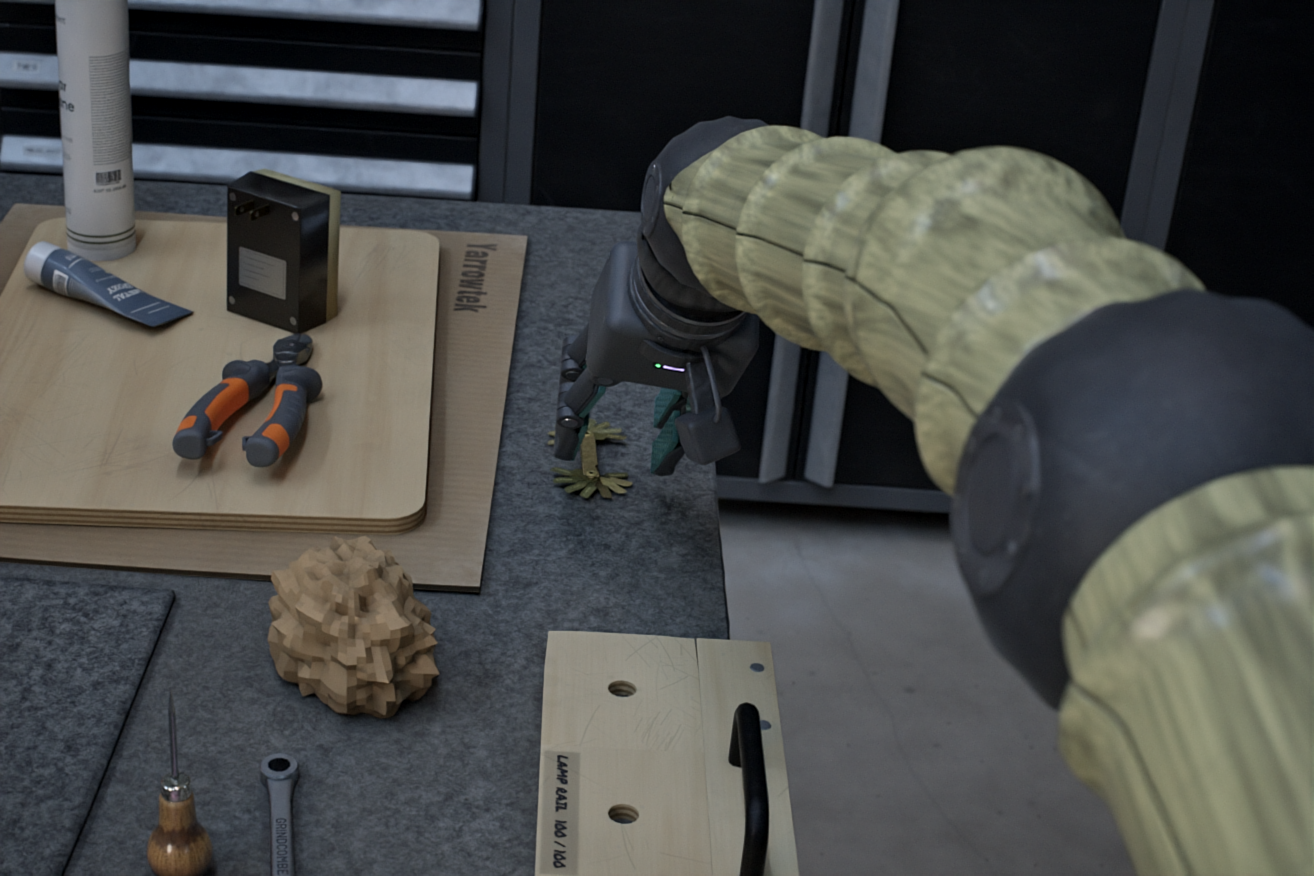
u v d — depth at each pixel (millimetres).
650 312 1000
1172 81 2411
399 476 1175
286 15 2347
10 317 1321
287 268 1313
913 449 2655
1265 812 371
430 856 905
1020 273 544
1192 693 402
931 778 2277
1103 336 473
